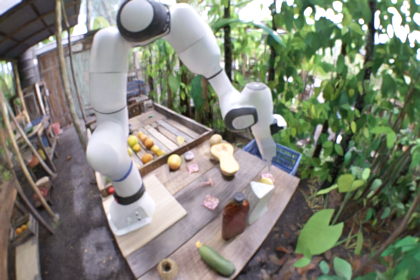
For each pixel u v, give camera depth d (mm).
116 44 276
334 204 1429
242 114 458
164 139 1133
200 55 346
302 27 1169
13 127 1104
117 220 465
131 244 451
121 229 486
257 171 803
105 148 312
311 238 656
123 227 490
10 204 428
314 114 1454
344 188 947
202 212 603
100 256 979
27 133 1284
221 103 547
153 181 727
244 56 3989
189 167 827
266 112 472
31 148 1203
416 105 385
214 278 385
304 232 708
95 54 260
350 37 897
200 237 510
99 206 1452
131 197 476
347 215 1025
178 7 281
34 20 684
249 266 1035
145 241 470
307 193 1630
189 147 967
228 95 533
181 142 1091
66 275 685
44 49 2113
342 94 1097
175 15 283
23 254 430
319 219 660
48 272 597
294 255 1018
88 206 1421
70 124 3560
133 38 247
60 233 1020
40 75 2289
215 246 480
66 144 2588
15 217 798
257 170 809
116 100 338
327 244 555
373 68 754
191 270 406
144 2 209
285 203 619
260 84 458
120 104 361
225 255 451
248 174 786
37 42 1353
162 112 1525
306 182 1784
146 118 1473
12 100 1329
